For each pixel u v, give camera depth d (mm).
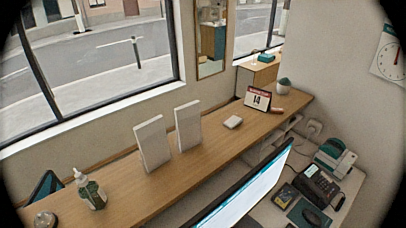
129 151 2192
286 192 916
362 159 971
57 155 1654
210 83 2573
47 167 1631
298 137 1251
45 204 551
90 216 531
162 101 2187
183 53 2066
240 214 672
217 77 2608
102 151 1969
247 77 2694
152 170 668
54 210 537
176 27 1966
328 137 1106
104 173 666
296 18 983
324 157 981
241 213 674
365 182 993
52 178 880
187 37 2003
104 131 1881
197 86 2439
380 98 795
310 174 939
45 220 467
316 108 1103
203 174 658
